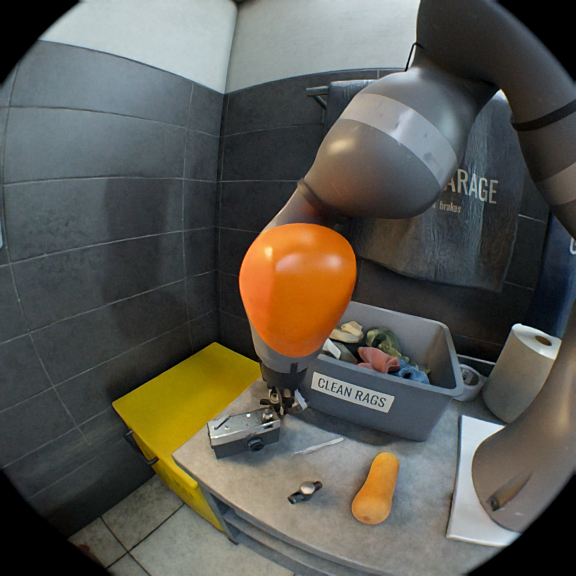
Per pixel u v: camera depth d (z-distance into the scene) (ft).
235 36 2.254
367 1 1.395
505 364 1.299
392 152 0.530
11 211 0.992
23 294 1.197
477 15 0.261
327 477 0.997
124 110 1.597
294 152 2.357
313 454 1.147
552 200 0.496
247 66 2.327
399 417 1.208
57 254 1.451
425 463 1.014
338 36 1.721
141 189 2.078
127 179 1.903
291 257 0.656
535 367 1.022
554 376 0.634
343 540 0.640
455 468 0.929
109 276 1.977
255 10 1.985
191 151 2.484
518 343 1.205
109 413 2.067
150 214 2.258
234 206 2.929
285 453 1.147
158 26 1.409
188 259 2.898
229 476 0.962
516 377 1.155
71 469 1.481
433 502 0.756
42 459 1.181
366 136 0.548
